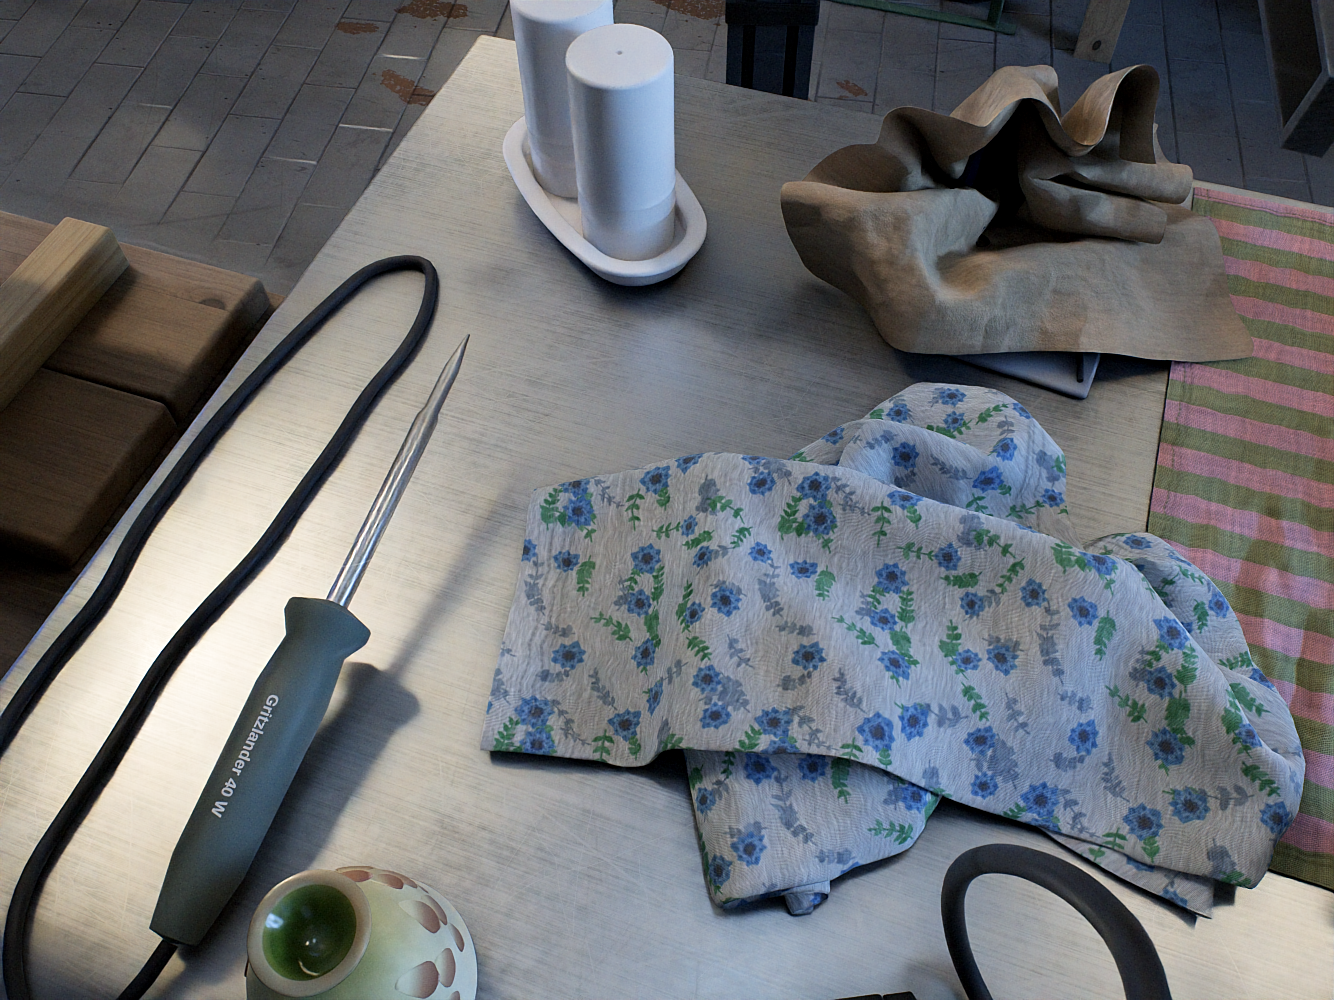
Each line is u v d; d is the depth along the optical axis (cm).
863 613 40.8
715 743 37.9
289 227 182.3
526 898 38.0
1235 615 42.2
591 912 37.8
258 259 178.4
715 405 49.7
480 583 44.9
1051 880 22.3
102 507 74.7
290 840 39.3
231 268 177.3
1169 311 51.7
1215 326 51.5
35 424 77.1
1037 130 51.2
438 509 46.9
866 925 37.4
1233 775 37.9
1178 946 36.8
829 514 42.8
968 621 40.6
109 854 39.1
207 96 201.7
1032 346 49.6
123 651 43.5
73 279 80.5
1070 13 211.1
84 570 45.6
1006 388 50.0
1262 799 37.5
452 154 59.5
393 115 197.8
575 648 42.7
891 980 36.4
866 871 38.3
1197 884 37.4
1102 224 51.0
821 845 37.2
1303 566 44.5
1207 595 41.7
